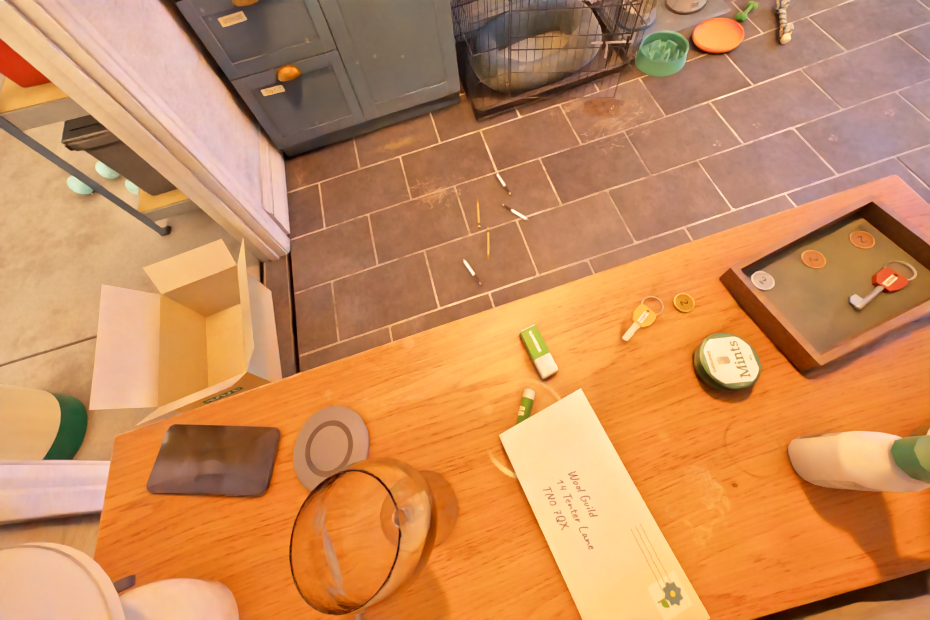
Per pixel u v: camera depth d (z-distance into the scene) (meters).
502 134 1.692
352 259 1.514
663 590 0.351
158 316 1.255
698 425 0.404
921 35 1.626
